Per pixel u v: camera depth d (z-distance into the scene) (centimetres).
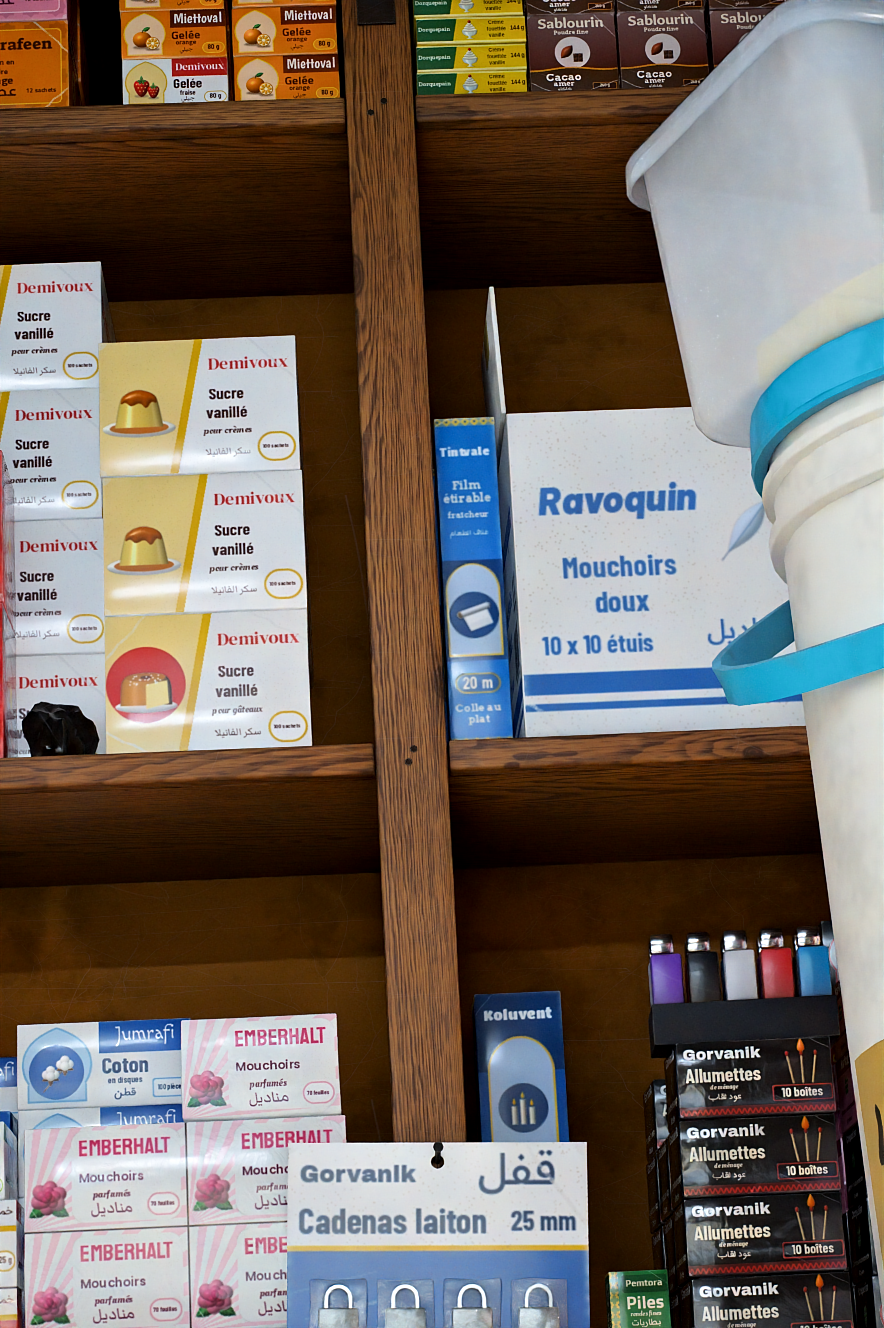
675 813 217.9
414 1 220.8
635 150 223.4
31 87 218.1
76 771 202.2
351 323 245.2
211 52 219.2
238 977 229.1
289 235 234.7
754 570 209.8
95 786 202.5
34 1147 195.7
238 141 218.9
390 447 209.2
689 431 212.7
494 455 212.4
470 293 246.3
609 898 231.6
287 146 220.0
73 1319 192.4
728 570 209.7
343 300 245.8
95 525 218.0
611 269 243.9
